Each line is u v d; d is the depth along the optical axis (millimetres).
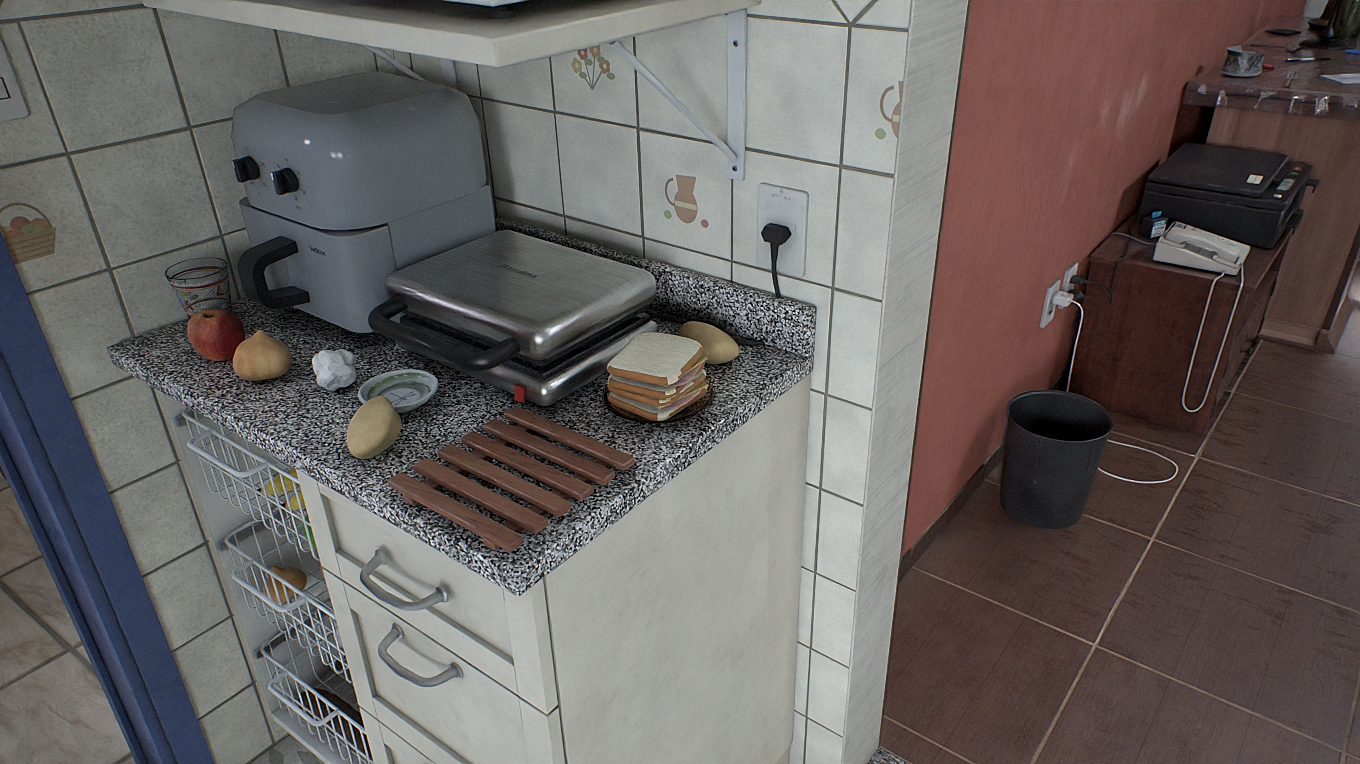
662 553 1130
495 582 940
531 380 1151
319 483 1155
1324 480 2497
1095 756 1771
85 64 1248
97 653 1587
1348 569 2202
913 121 1114
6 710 1926
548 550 944
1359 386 2904
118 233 1336
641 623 1139
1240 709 1862
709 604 1268
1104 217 2736
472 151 1358
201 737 1681
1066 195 2362
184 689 1624
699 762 1390
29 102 1212
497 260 1286
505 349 1112
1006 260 2135
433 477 1028
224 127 1408
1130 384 2744
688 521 1158
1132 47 2432
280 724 1739
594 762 1146
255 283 1278
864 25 1072
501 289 1202
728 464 1197
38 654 2055
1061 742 1798
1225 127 3026
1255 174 2719
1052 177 2225
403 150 1263
